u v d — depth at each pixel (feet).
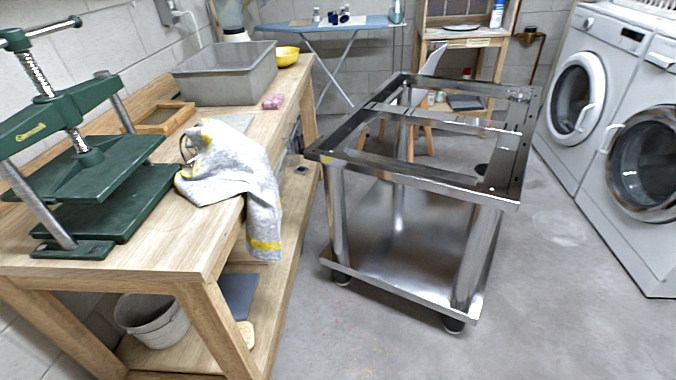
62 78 3.317
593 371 4.074
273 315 4.181
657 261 4.572
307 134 6.928
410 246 4.973
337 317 4.879
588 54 5.929
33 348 3.045
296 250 5.171
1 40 1.858
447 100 8.670
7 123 1.918
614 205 5.395
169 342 3.879
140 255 2.273
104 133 3.748
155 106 4.172
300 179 6.534
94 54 3.694
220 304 2.620
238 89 4.126
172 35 5.114
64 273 2.275
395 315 4.844
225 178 2.829
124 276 2.233
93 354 3.323
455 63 9.269
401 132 6.014
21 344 2.941
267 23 9.046
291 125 4.585
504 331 4.548
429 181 3.164
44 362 3.148
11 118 1.964
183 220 2.539
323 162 3.733
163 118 3.964
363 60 9.439
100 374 3.612
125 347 3.968
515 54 8.986
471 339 4.489
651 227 4.673
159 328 3.576
